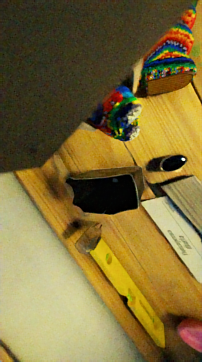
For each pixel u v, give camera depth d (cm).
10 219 27.1
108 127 9.6
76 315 28.8
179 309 33.9
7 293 21.7
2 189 28.6
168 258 29.8
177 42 14.4
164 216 26.0
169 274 31.3
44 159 5.8
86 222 36.5
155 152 23.2
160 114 21.0
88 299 32.9
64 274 30.9
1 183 29.0
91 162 29.2
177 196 22.7
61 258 32.1
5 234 25.3
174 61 14.8
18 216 28.7
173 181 22.6
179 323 35.7
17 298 22.4
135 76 7.7
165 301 34.9
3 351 17.9
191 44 15.0
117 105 8.2
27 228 29.0
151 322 34.6
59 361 23.0
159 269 32.0
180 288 31.4
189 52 15.7
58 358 23.1
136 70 7.2
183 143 21.1
